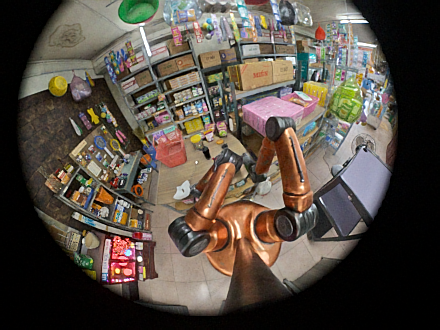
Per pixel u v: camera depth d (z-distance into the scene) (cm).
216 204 24.9
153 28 112.3
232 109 239.4
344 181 24.8
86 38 45.5
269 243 18.1
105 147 117.4
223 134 116.3
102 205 69.8
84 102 91.5
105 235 35.5
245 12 55.0
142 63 136.8
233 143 105.7
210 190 28.0
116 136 158.7
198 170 88.0
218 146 108.2
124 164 146.5
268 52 173.4
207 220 21.3
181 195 69.0
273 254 14.0
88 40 51.1
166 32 125.8
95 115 112.0
